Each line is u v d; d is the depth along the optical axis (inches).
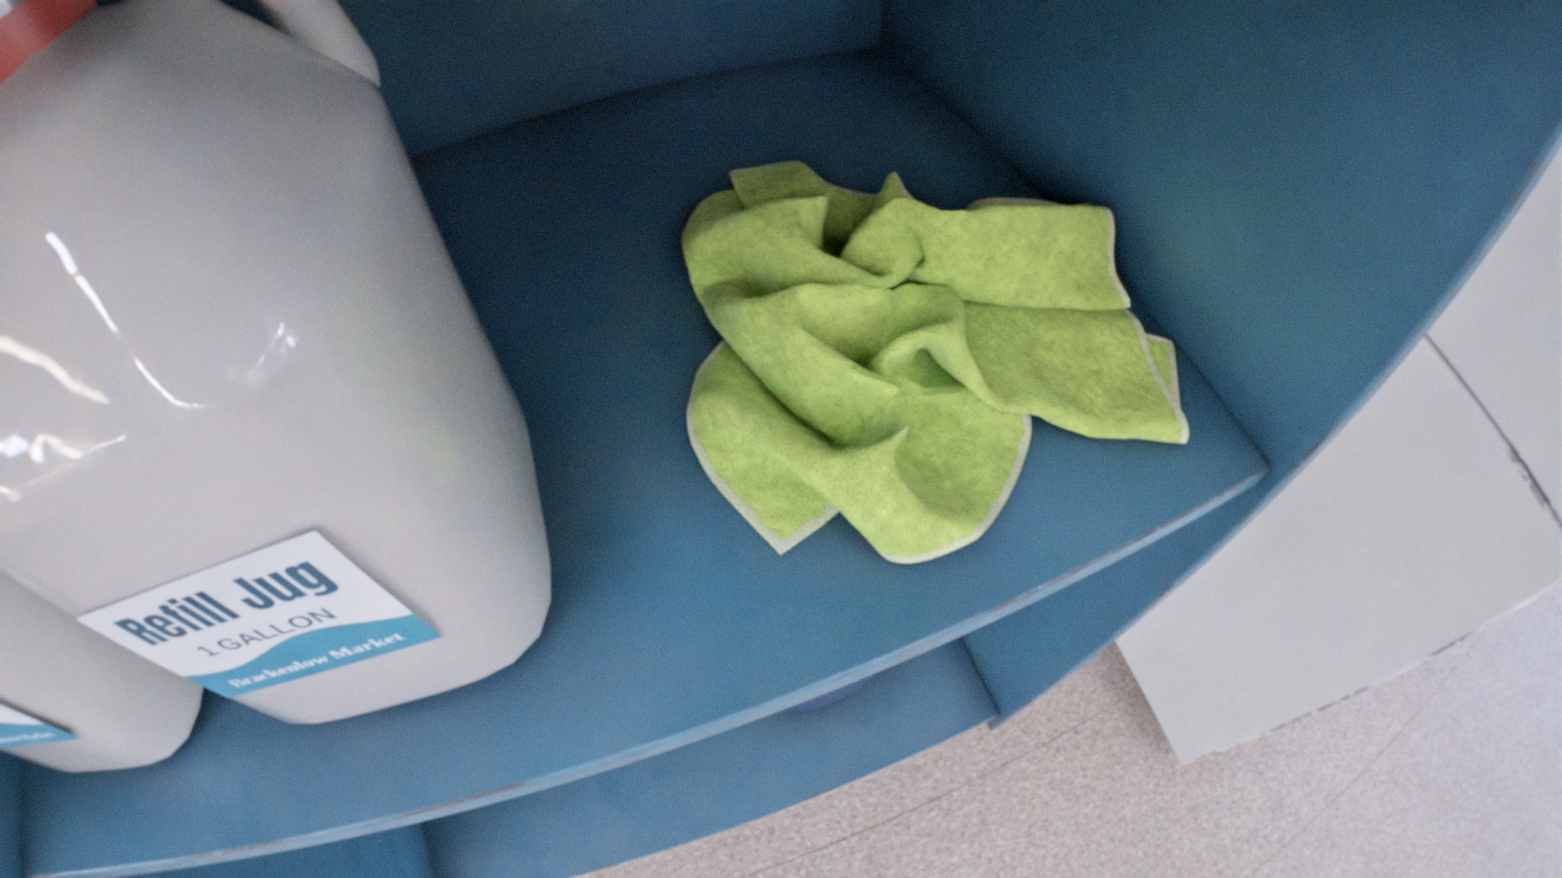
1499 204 5.35
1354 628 16.41
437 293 7.22
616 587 10.04
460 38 15.03
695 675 9.31
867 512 9.61
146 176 3.16
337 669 7.13
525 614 8.69
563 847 25.28
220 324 3.71
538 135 17.25
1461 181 5.81
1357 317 8.37
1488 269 9.83
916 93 18.24
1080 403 11.58
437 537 6.47
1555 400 8.83
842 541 10.46
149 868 6.99
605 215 14.97
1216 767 28.41
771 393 11.81
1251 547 20.54
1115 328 12.56
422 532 6.24
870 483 9.53
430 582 6.70
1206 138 10.14
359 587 5.94
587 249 14.30
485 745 8.64
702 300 13.07
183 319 3.51
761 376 11.60
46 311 2.93
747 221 12.01
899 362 11.52
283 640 6.15
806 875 26.84
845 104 17.76
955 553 10.33
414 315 6.13
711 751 27.84
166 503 4.04
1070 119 13.45
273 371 4.05
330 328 4.46
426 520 6.21
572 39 16.47
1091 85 12.37
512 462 9.14
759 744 28.03
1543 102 4.15
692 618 9.78
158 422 3.60
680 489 10.98
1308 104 7.81
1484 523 11.37
